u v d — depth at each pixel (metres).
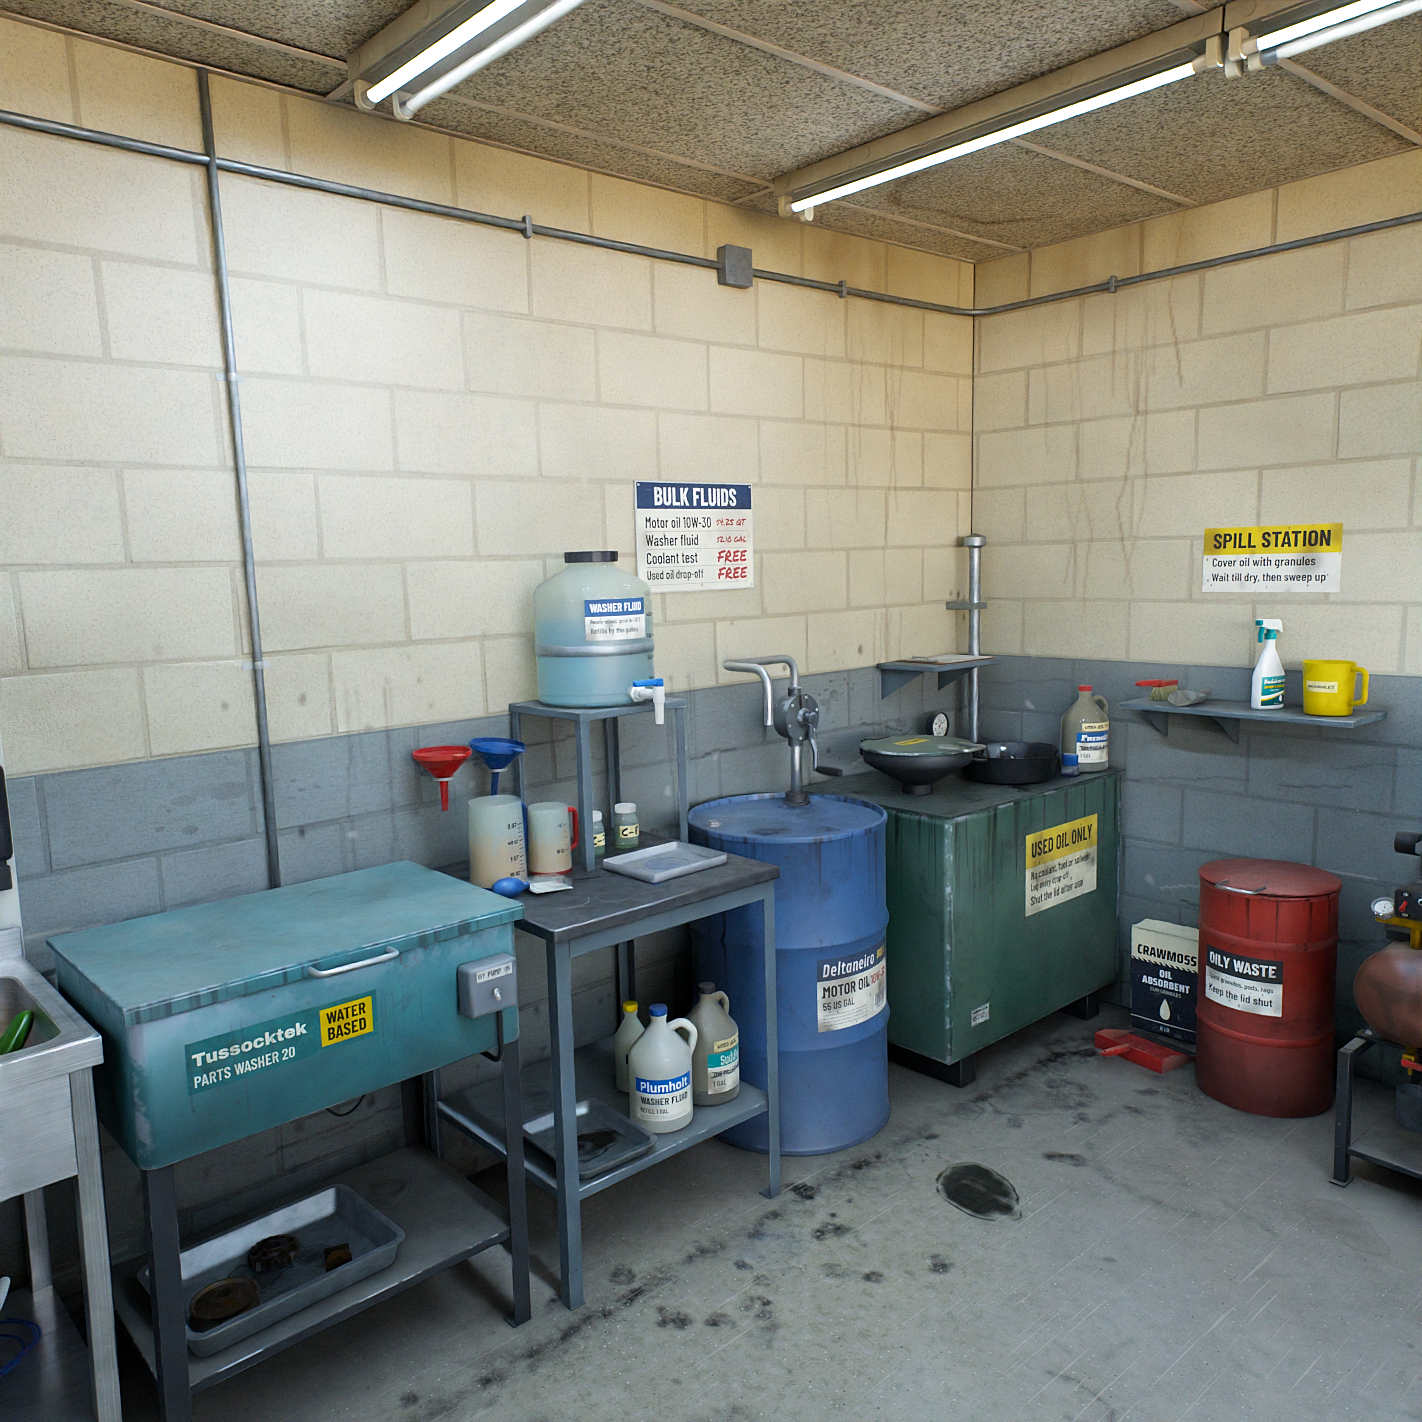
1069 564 4.029
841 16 2.238
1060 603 4.071
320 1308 2.212
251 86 2.479
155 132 2.364
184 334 2.426
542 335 3.000
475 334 2.871
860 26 2.282
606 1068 3.095
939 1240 2.735
